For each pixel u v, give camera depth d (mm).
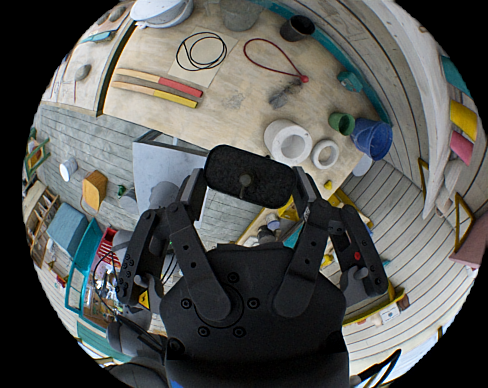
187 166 567
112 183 1242
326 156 607
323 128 521
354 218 73
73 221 1019
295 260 53
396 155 730
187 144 1248
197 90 349
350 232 69
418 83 52
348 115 434
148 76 268
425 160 390
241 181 77
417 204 688
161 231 75
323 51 318
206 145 489
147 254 58
